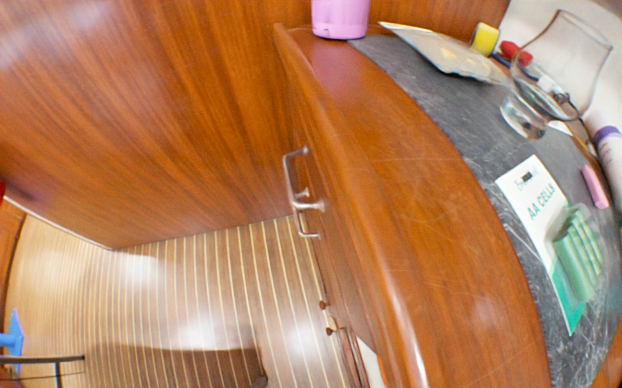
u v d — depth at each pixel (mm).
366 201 64
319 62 168
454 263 71
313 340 657
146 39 202
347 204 74
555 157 100
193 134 412
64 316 559
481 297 61
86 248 832
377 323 62
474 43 196
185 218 738
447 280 67
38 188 301
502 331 50
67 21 99
